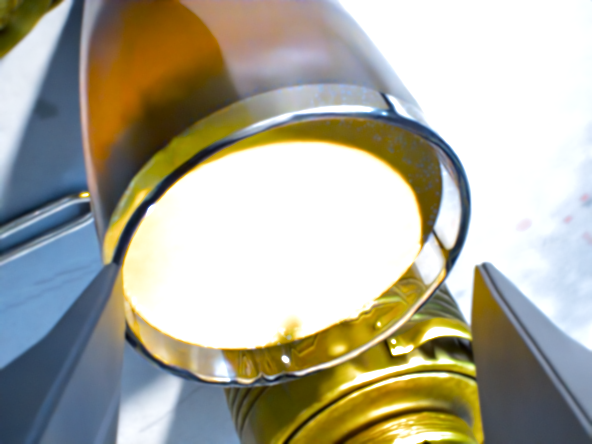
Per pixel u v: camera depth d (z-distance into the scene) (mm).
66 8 280
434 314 344
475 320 164
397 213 219
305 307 232
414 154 207
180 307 218
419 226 224
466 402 347
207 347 229
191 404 431
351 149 201
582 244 441
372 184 210
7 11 133
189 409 434
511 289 153
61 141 311
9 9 133
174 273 209
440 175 214
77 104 303
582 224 431
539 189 404
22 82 292
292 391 326
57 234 332
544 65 356
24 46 284
